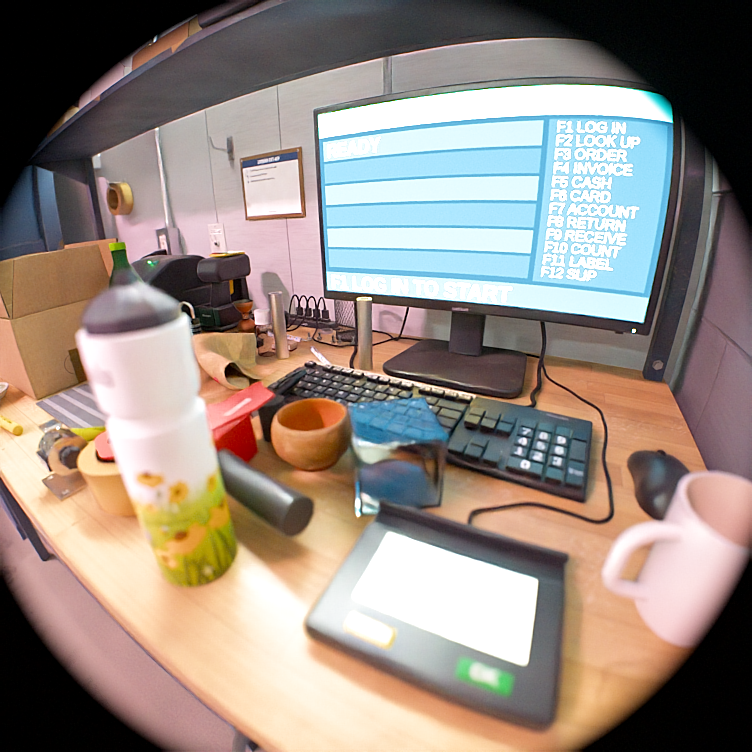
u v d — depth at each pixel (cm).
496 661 18.7
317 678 19.9
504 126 44.3
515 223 48.6
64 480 35.7
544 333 59.9
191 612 23.6
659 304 59.2
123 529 30.4
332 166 58.0
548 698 16.5
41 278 51.0
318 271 91.9
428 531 28.8
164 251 110.3
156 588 25.2
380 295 63.3
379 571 24.5
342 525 31.3
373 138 53.1
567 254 46.9
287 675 20.0
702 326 50.8
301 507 27.3
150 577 26.0
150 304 18.6
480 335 62.5
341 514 32.5
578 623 22.3
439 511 32.7
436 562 25.1
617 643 20.6
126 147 109.5
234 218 98.5
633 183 39.8
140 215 118.5
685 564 18.4
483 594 22.6
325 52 57.5
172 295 91.3
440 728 17.3
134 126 88.2
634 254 42.9
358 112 52.4
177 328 19.8
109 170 118.4
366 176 56.1
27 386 54.6
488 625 20.6
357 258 62.5
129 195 114.7
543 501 33.4
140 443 20.0
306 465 36.5
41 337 53.7
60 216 149.3
